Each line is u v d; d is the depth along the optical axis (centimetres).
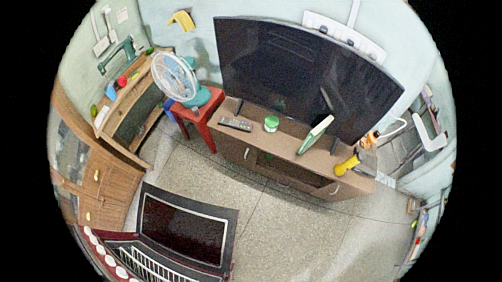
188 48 80.8
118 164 71.4
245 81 59.1
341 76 36.2
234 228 68.1
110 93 49.3
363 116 42.6
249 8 45.2
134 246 45.8
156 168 112.7
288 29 31.9
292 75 46.2
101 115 49.5
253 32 37.3
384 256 51.4
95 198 43.2
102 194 52.4
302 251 80.7
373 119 40.3
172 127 134.3
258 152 80.0
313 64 38.4
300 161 61.6
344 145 65.2
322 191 80.7
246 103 76.9
